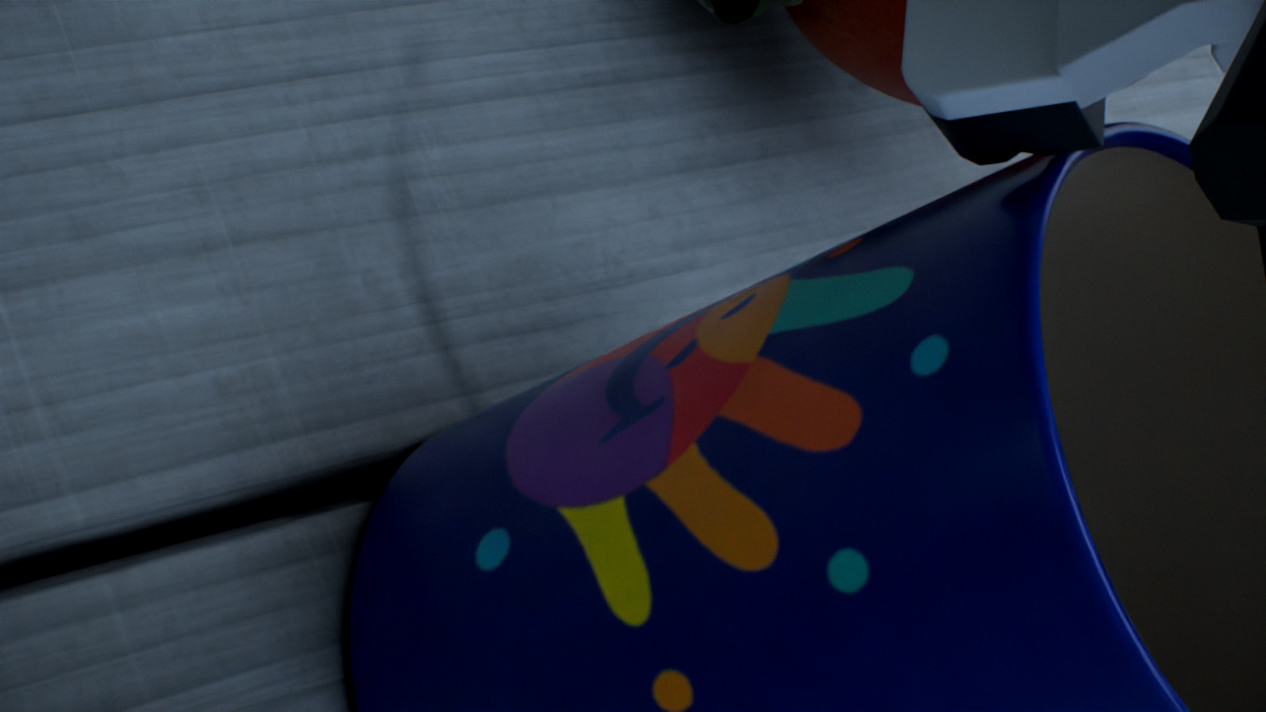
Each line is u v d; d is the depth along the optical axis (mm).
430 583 386
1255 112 140
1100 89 343
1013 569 335
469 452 397
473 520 386
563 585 372
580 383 392
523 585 376
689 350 378
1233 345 401
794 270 380
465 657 380
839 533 348
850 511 347
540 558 375
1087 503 418
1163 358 406
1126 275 399
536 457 385
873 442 347
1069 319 406
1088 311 405
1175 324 402
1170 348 405
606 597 367
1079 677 335
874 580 345
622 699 366
